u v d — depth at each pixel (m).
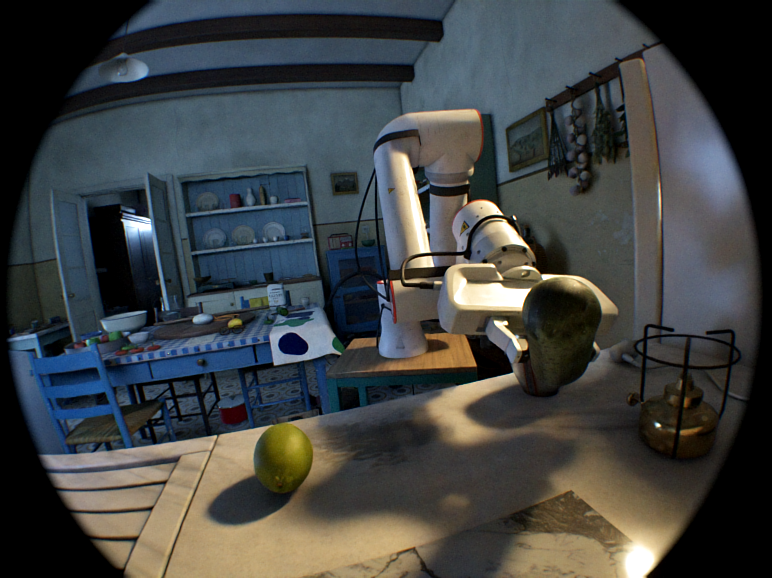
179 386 3.051
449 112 0.689
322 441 0.398
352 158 3.704
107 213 4.366
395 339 0.918
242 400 2.285
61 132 2.883
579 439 0.338
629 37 1.098
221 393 2.799
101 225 4.250
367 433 0.405
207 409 2.495
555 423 0.376
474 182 2.184
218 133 3.328
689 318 0.540
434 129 0.674
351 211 3.777
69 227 2.859
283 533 0.259
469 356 0.867
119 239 4.339
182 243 3.383
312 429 0.429
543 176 1.792
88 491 0.324
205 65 2.710
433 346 0.984
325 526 0.264
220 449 0.396
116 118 3.039
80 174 3.018
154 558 0.228
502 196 2.197
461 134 0.680
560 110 1.576
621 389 0.428
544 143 1.707
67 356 1.125
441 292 0.362
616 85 1.239
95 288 3.252
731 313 0.459
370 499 0.293
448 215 0.788
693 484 0.234
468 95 2.377
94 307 3.156
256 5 2.072
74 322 2.803
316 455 0.369
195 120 3.251
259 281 3.603
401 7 2.313
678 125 0.494
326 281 3.807
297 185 3.574
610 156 1.355
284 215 3.581
